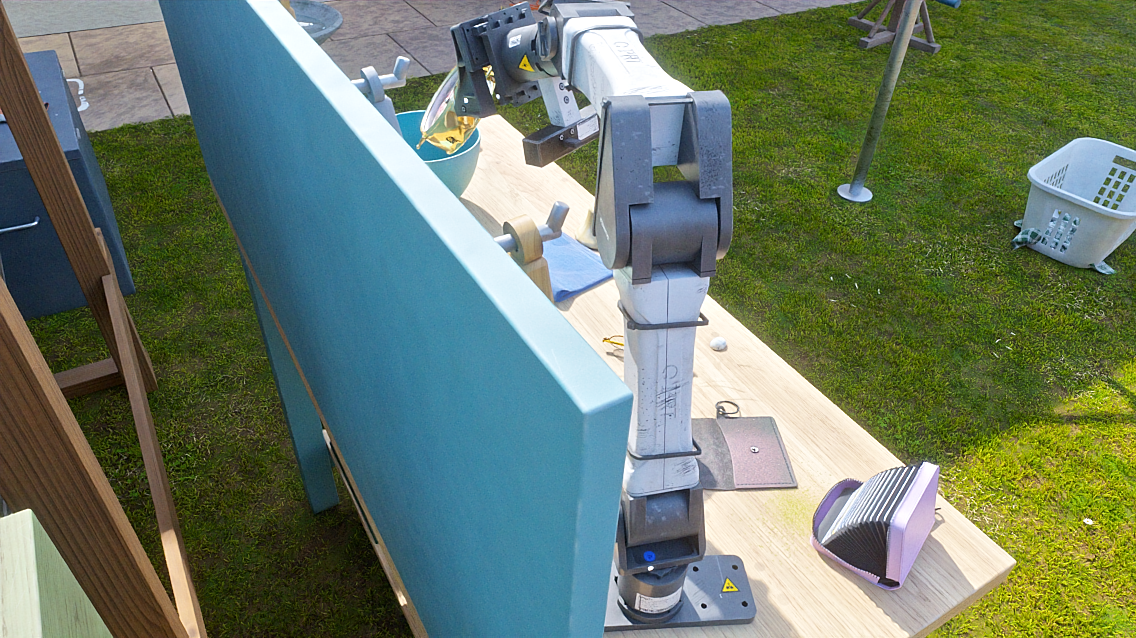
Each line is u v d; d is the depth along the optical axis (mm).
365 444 692
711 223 568
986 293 2665
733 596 748
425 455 485
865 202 3104
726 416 944
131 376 1606
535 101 3695
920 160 3408
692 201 566
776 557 796
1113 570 1821
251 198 884
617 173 543
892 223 2993
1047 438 2139
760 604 754
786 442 921
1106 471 2047
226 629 1600
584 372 266
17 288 2239
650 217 557
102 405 2054
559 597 334
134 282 2475
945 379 2311
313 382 901
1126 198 3029
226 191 1132
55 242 2223
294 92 498
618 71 600
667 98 563
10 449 704
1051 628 1694
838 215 3021
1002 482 2012
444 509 484
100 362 2123
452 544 495
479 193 1333
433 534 541
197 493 1858
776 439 919
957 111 3865
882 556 760
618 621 722
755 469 881
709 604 740
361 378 605
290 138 559
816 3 5144
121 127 3272
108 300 1792
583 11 708
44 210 2160
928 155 3454
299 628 1605
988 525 1903
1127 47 4732
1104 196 3081
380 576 1711
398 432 539
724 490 860
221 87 816
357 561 1738
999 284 2711
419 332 405
